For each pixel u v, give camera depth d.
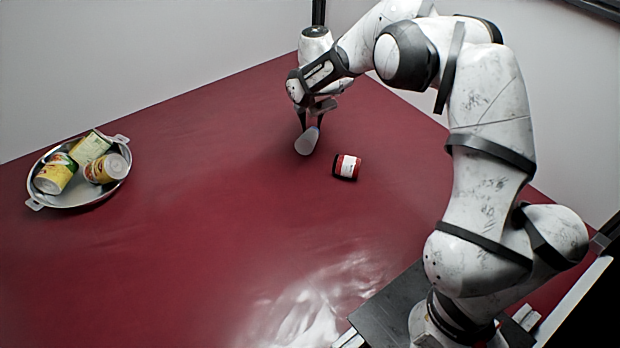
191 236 1.016
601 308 1.611
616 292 1.632
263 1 1.402
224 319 0.871
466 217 0.527
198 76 1.426
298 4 1.510
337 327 0.866
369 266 0.971
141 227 1.030
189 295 0.907
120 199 1.091
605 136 0.935
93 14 1.078
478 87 0.507
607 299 1.638
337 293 0.921
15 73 1.044
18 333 0.835
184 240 1.007
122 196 1.099
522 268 0.518
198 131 1.291
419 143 1.280
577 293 0.937
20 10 0.965
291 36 1.589
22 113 1.118
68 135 1.249
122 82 1.255
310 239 1.020
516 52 1.019
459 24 0.568
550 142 1.056
